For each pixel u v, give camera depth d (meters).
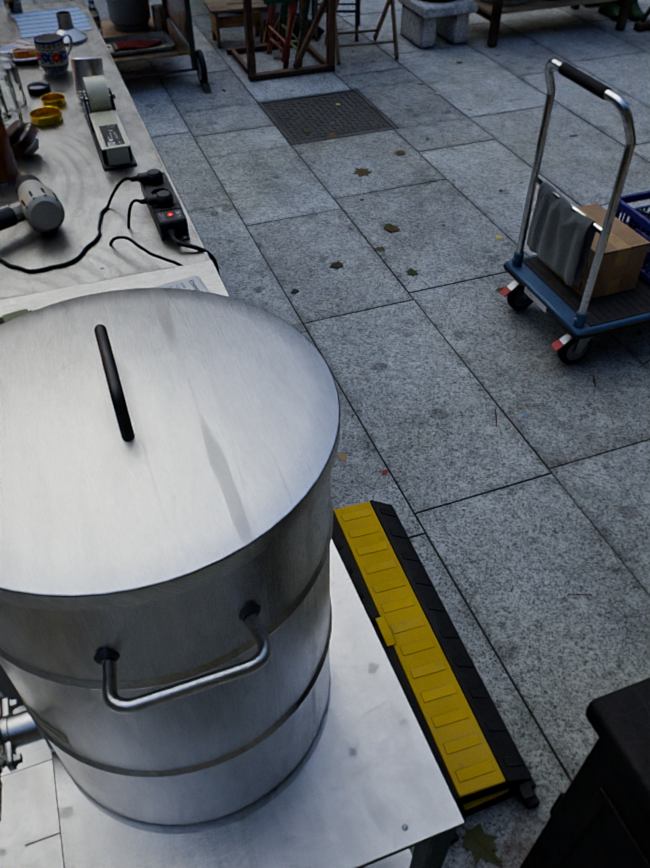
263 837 0.791
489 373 2.587
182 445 0.537
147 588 0.468
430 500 2.176
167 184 1.663
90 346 0.619
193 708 0.606
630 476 2.242
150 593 0.472
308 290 2.951
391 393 2.512
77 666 0.542
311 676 0.735
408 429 2.388
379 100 4.349
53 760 0.849
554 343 2.550
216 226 3.308
